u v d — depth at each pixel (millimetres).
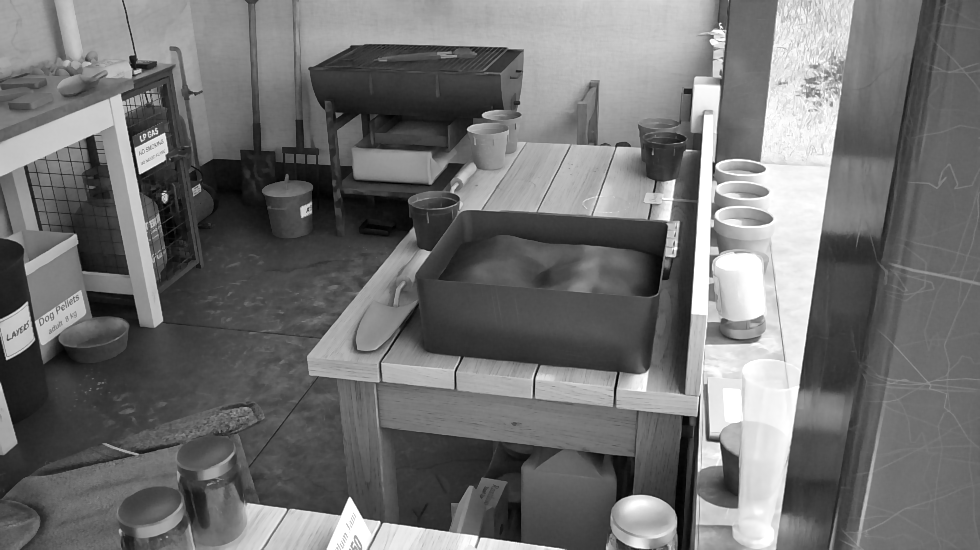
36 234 3195
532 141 4185
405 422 1348
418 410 1334
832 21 7120
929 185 184
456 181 1908
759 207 1680
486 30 4022
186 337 3214
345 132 4377
